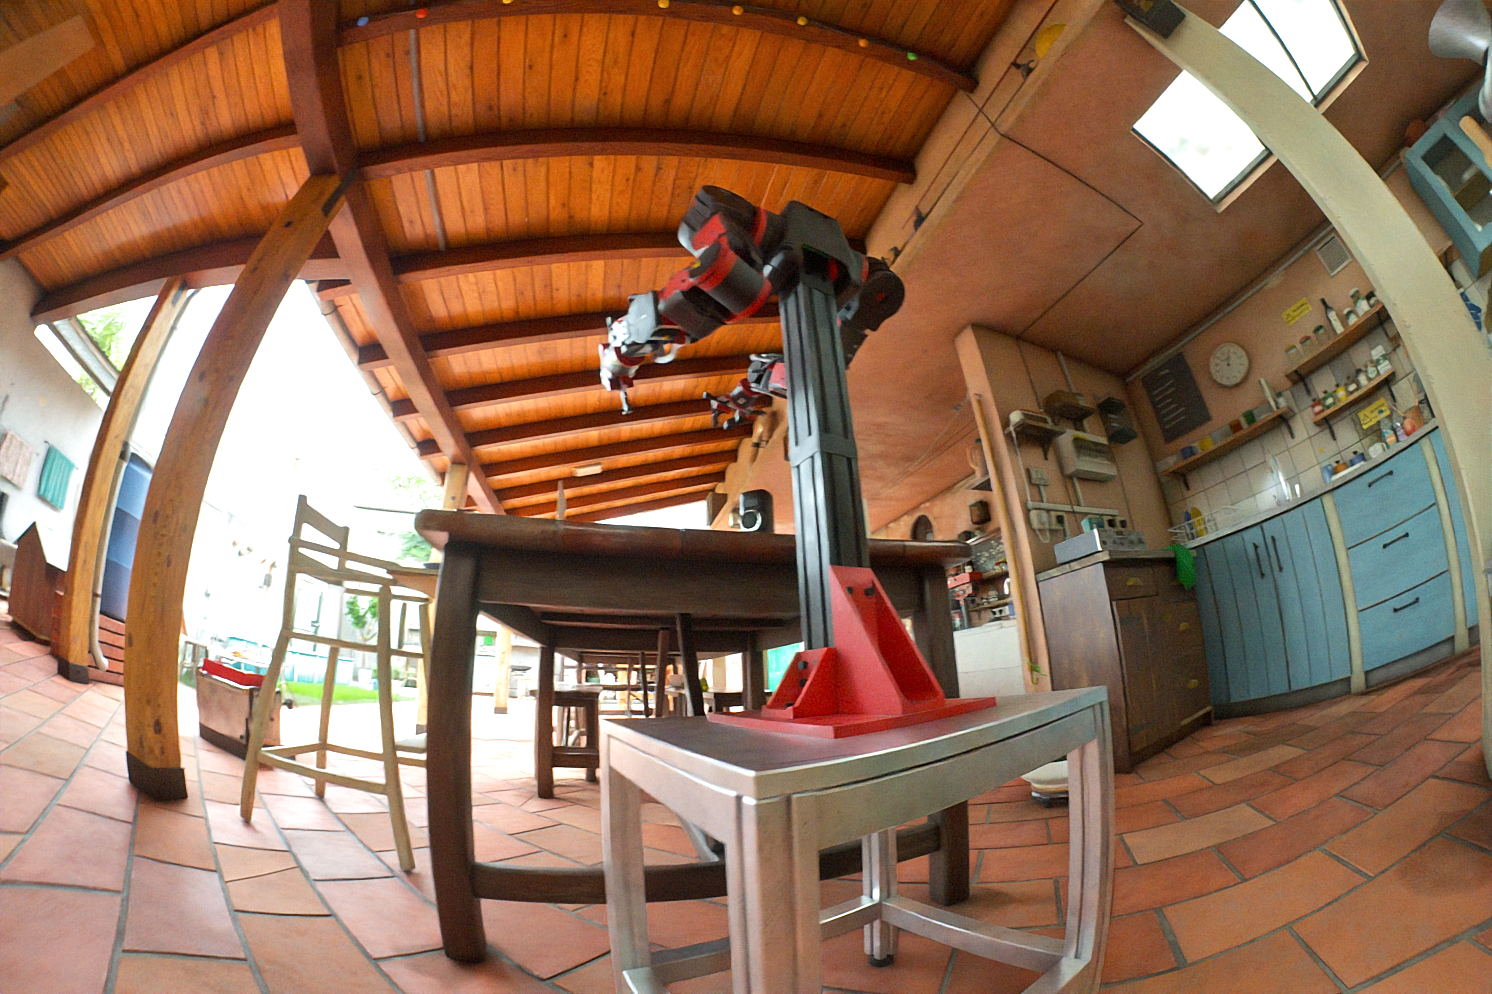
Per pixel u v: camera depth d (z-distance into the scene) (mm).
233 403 912
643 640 2032
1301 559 1288
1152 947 366
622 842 475
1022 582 1973
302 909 392
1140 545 1713
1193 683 1529
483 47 1194
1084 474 2214
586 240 2287
